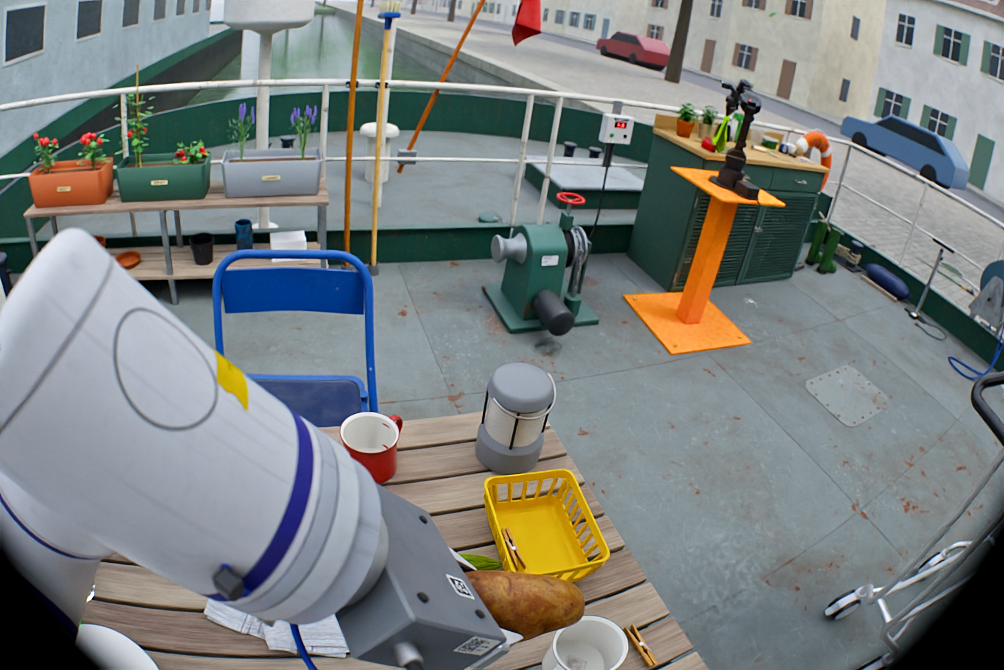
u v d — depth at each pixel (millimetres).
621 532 1451
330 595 167
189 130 4074
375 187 2563
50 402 102
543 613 271
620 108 2911
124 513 116
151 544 122
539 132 5807
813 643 974
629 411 2006
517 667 470
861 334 2753
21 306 101
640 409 2022
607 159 3031
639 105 2949
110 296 134
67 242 127
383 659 180
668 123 3023
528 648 498
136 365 131
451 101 5552
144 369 133
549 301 2350
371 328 1250
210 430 146
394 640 177
